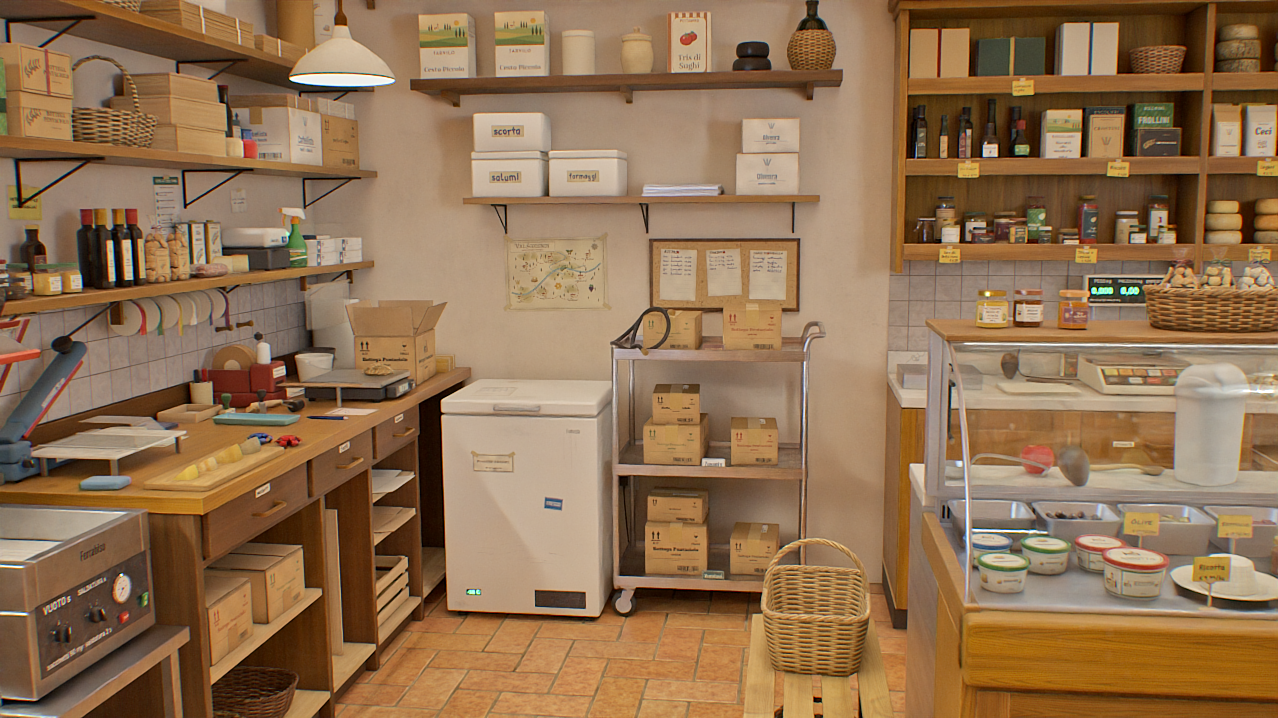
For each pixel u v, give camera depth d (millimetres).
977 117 4297
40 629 2132
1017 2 3980
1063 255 4095
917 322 4437
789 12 4351
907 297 4429
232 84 4022
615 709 3450
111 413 3286
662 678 3681
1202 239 4021
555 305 4633
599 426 4119
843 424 4540
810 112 4391
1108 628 1924
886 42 4317
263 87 4261
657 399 4227
